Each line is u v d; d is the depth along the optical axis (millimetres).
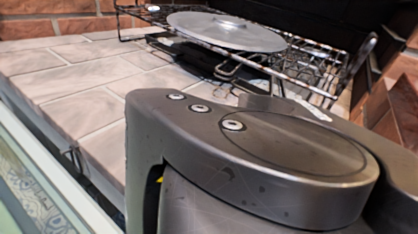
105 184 291
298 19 845
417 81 267
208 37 424
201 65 534
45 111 314
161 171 70
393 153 52
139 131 66
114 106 354
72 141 288
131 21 720
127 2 673
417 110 208
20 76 372
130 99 73
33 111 369
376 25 715
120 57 525
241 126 54
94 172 299
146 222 75
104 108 345
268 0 880
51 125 321
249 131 53
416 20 403
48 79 381
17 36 486
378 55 561
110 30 670
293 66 718
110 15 649
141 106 64
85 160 300
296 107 86
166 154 53
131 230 88
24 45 472
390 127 261
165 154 53
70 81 390
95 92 377
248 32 508
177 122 52
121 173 250
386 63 443
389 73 405
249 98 126
